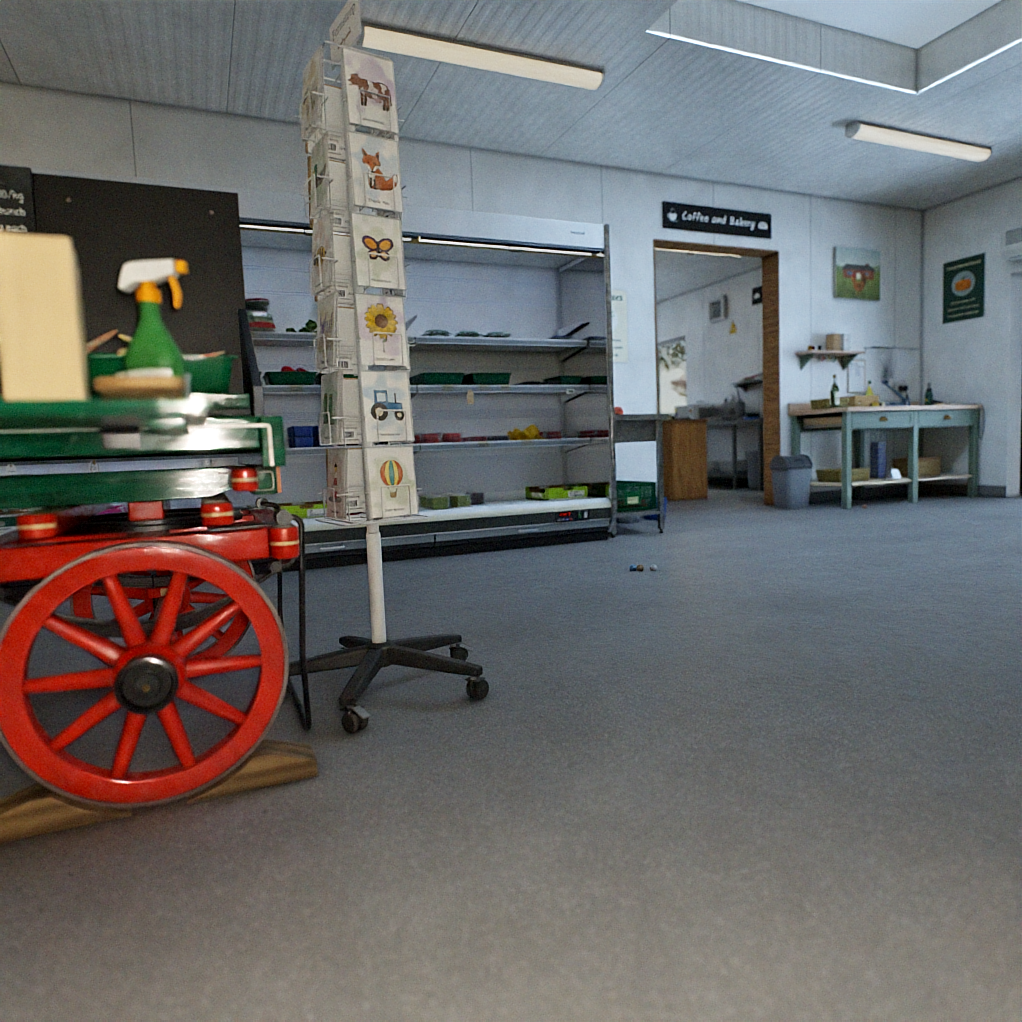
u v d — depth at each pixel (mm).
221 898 1070
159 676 1304
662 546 4526
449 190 5412
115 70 4196
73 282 891
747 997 840
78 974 922
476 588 3392
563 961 911
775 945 925
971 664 2006
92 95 4463
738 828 1207
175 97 4533
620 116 5039
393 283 1831
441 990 870
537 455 5372
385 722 1745
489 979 885
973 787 1314
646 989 859
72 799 1312
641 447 6241
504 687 1967
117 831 1277
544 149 5546
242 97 4567
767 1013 816
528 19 3856
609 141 5447
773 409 6895
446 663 1883
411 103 4732
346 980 893
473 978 888
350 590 3466
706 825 1220
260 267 4517
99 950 966
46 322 878
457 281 5038
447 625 2693
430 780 1428
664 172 6115
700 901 1019
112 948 969
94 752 1633
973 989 839
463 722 1726
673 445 7953
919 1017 802
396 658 1940
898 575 3304
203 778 1400
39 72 4185
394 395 1858
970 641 2225
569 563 4010
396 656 1939
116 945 975
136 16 3697
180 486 1565
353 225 1777
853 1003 825
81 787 1317
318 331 1879
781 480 6578
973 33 4514
